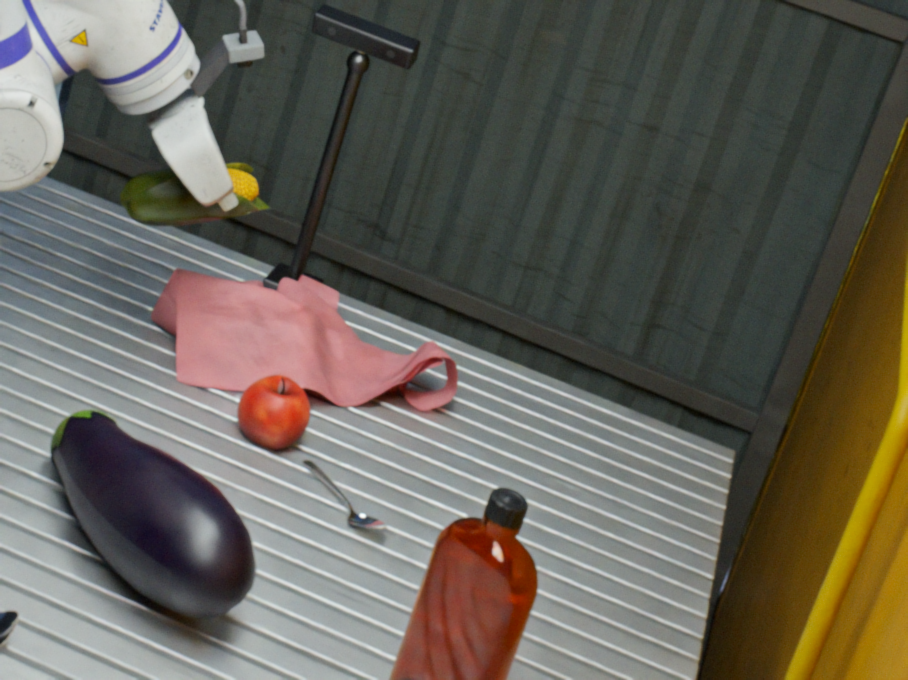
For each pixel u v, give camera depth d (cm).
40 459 163.7
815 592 197.5
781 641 212.7
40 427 168.8
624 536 180.2
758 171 324.5
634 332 338.0
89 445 154.7
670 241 332.2
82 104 365.1
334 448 180.1
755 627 250.3
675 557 179.2
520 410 199.5
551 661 157.1
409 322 211.5
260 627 149.9
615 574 173.1
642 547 179.2
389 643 152.9
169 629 146.3
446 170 344.7
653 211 333.4
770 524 287.8
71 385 177.1
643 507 186.6
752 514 335.3
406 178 345.6
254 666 145.0
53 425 169.5
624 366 336.5
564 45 332.5
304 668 146.6
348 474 176.2
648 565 176.3
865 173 313.5
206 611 143.1
